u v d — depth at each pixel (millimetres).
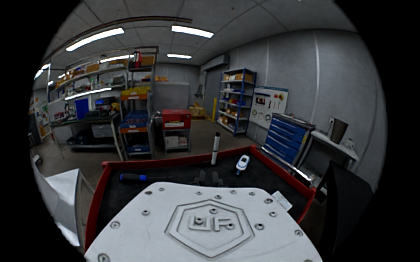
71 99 799
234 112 2882
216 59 3644
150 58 1557
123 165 305
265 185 323
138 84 1576
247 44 2358
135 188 250
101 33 789
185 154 1813
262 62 2072
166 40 2466
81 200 326
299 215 160
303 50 1005
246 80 2358
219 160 474
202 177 117
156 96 1818
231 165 443
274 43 1561
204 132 2889
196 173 378
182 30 1889
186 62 5469
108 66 1018
